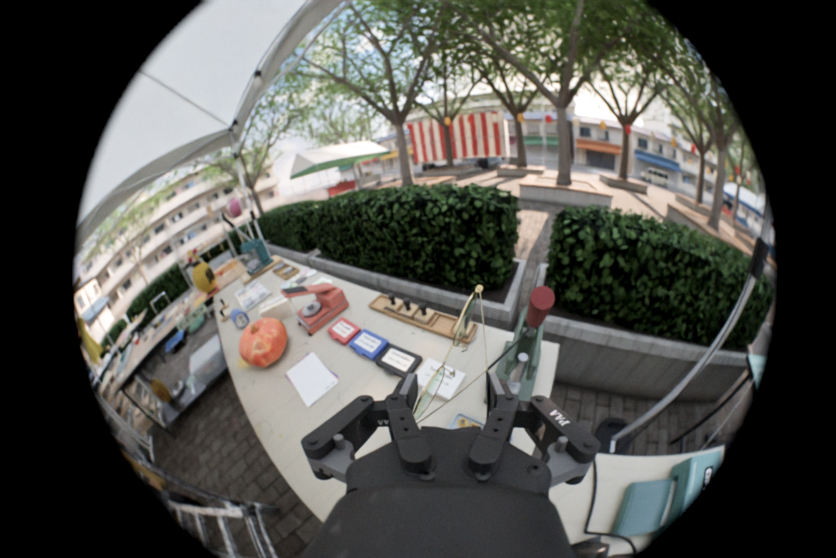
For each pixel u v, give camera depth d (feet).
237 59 1.207
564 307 2.622
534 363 0.855
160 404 1.780
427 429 0.284
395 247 3.831
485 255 2.941
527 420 0.312
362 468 0.185
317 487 0.697
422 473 0.177
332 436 0.239
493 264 2.911
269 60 1.491
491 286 3.289
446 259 3.316
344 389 1.364
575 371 2.726
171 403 2.010
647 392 1.915
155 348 1.695
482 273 3.110
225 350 1.727
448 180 19.699
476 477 0.165
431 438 0.256
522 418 0.317
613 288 1.992
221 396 3.131
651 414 1.140
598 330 2.208
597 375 2.487
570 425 0.222
